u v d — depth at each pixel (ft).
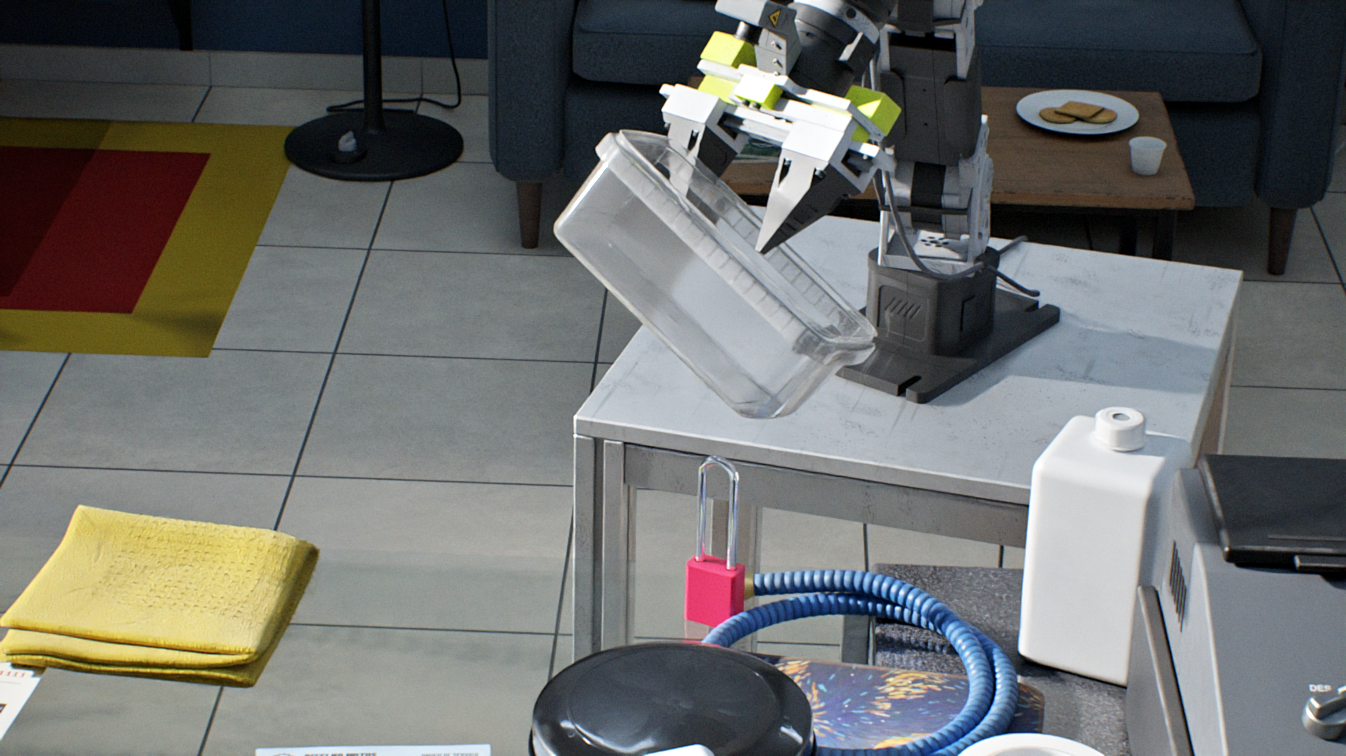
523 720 11.665
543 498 13.364
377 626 12.305
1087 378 7.491
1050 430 7.217
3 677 6.236
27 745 11.428
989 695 6.157
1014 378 7.482
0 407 14.089
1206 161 15.414
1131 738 6.019
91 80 18.189
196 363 14.577
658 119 15.438
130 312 15.105
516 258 15.848
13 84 18.137
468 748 6.022
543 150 15.481
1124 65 15.094
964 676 6.308
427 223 16.264
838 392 7.387
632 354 7.565
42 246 15.856
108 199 16.478
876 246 8.242
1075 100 14.115
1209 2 15.592
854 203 13.288
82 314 15.071
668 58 15.181
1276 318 15.341
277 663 12.018
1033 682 6.307
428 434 13.924
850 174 5.789
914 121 7.142
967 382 7.455
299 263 15.727
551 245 16.019
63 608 6.358
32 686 6.206
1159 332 7.756
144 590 6.455
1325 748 5.125
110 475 13.481
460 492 13.400
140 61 18.119
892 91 7.058
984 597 6.634
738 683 5.755
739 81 6.024
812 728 5.664
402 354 14.722
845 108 5.775
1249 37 15.315
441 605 12.471
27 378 14.384
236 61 18.093
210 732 11.539
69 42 18.103
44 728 11.540
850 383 7.435
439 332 14.968
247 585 6.480
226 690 11.822
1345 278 15.836
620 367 7.493
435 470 13.591
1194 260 16.015
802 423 7.224
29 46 18.110
